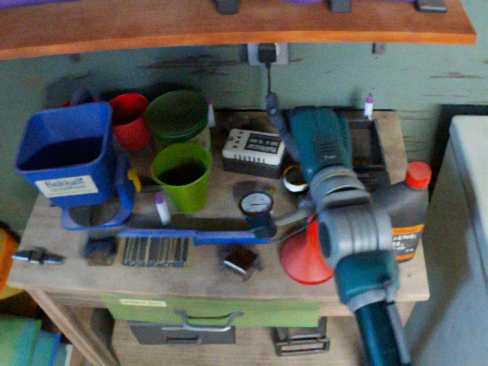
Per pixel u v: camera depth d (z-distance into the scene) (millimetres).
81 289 920
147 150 1151
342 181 591
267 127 1172
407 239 841
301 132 643
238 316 958
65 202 924
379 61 1096
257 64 1070
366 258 534
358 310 522
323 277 886
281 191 1043
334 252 545
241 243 950
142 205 1045
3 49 751
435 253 1218
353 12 733
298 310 929
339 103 1206
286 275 912
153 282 920
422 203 782
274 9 751
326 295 878
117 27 754
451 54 1066
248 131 1072
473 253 931
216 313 960
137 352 1453
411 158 1328
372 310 511
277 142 1044
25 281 935
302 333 1392
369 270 521
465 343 945
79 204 934
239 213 1013
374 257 535
